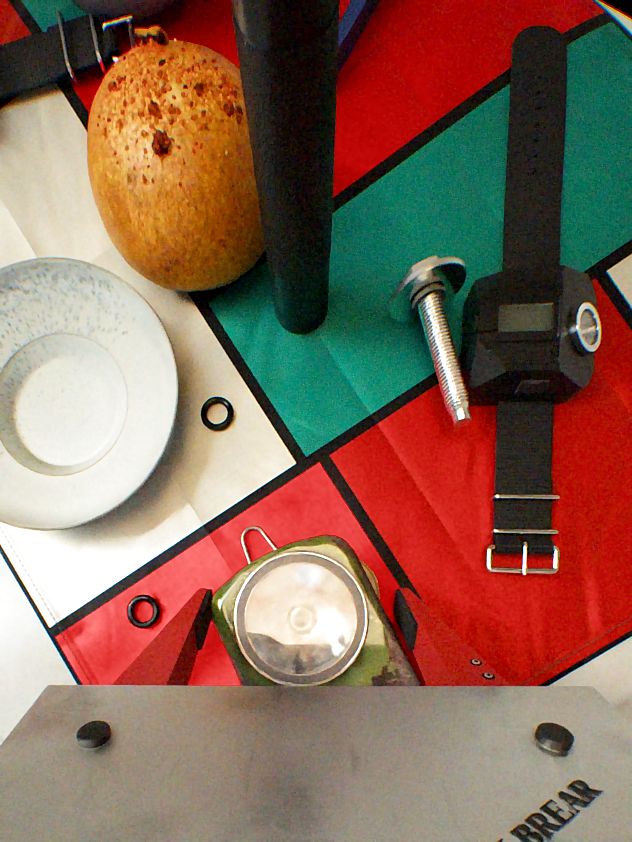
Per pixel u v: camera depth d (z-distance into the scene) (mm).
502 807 71
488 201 210
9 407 219
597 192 207
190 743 84
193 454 221
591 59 208
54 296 212
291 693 98
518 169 208
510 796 73
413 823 69
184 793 74
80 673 224
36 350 216
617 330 205
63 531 226
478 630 209
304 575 189
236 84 171
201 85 164
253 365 219
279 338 218
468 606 209
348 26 205
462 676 137
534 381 192
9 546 228
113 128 169
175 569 221
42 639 227
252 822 69
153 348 207
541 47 207
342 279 216
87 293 210
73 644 224
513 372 189
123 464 209
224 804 72
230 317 220
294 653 192
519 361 187
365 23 214
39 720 90
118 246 198
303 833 68
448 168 212
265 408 218
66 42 220
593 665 205
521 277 187
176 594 220
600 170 207
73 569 225
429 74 213
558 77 207
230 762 80
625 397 205
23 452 218
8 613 228
